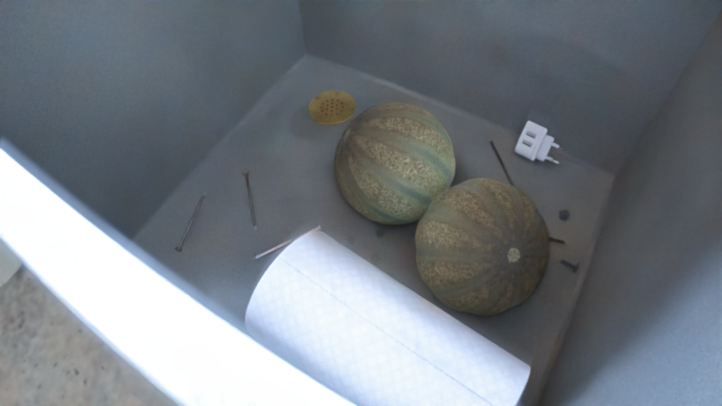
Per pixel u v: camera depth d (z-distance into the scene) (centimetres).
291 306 38.3
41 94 38.4
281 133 65.3
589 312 42.3
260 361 14.3
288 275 39.4
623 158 55.3
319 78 71.4
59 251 16.9
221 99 61.6
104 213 50.9
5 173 19.6
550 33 49.5
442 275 41.7
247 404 13.5
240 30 59.3
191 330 15.0
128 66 46.2
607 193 56.6
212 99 60.1
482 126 64.1
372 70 69.8
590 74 50.1
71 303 15.7
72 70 40.4
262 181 60.7
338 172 50.0
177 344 14.7
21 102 36.8
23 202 18.5
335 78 71.2
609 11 43.5
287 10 66.0
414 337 35.8
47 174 42.2
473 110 64.5
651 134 47.6
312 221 56.9
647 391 23.0
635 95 48.4
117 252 16.8
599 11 44.2
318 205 58.1
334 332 36.7
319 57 73.7
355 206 50.1
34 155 40.1
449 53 59.8
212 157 63.6
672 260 28.3
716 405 16.0
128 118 49.0
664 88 45.5
